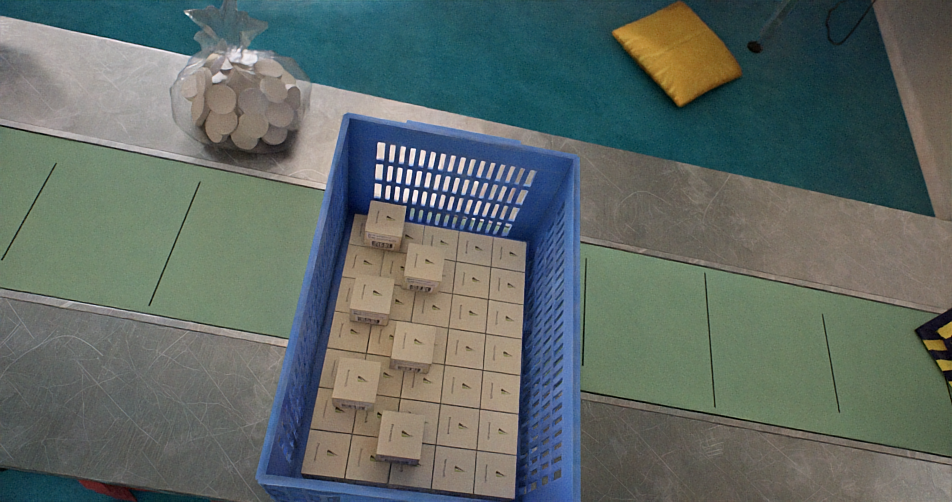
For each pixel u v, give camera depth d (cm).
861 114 270.5
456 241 108.5
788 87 270.5
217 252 106.8
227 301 103.1
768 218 132.1
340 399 87.5
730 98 260.8
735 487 103.3
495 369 98.6
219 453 92.1
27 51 119.3
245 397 96.4
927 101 269.6
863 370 118.4
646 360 111.4
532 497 87.3
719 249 125.9
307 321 82.1
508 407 96.1
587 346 110.7
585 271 117.9
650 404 107.5
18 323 95.7
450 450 91.5
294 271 107.7
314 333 92.1
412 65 238.4
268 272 106.7
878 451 110.9
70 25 219.2
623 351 111.5
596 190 127.6
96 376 94.1
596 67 255.5
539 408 91.1
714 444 106.2
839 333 121.4
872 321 124.2
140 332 98.3
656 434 105.2
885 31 301.4
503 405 96.1
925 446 113.1
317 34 237.4
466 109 232.7
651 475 101.8
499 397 96.6
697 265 123.5
